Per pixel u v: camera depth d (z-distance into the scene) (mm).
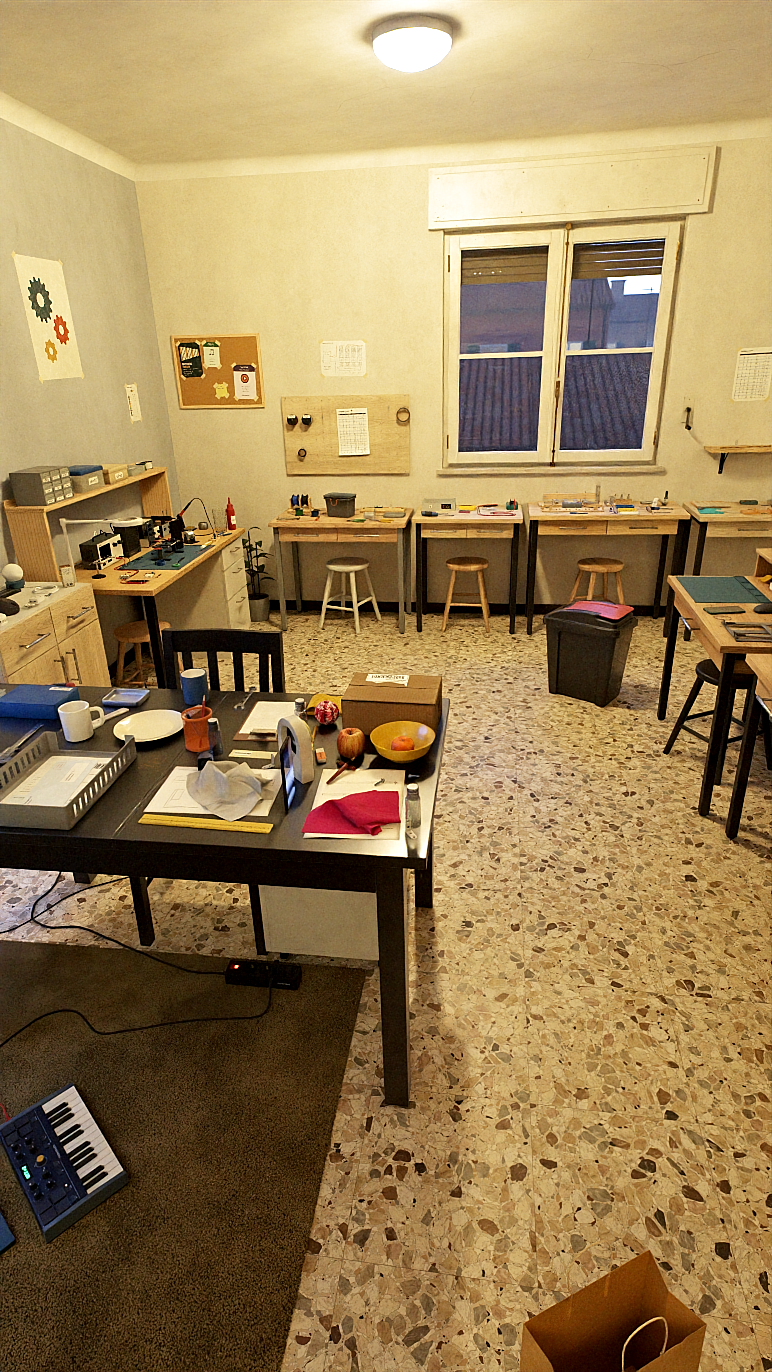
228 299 4840
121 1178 1704
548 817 3029
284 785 1703
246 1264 1567
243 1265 1567
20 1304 1520
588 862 2757
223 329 4916
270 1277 1546
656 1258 1570
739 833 2899
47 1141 1781
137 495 4774
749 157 4186
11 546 3557
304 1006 2169
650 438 4844
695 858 2764
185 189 4628
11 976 2315
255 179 4554
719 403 4684
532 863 2760
